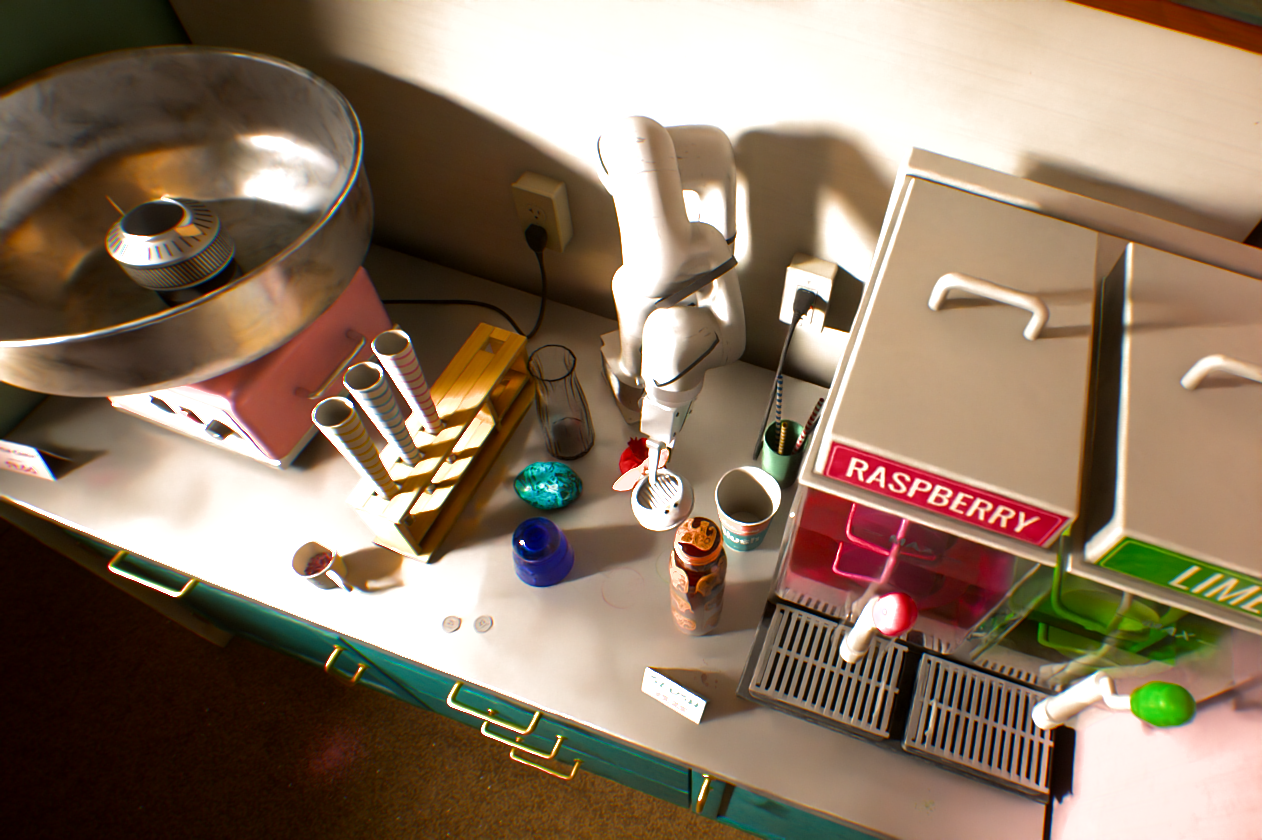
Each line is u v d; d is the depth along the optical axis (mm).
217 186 1097
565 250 1280
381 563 1032
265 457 1051
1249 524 501
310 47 1091
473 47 1003
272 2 1046
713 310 857
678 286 831
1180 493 510
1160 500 504
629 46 931
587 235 1233
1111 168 863
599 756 1281
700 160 895
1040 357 568
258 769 1547
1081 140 848
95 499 1035
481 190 1225
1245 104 762
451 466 1088
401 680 1314
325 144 1075
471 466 1122
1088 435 601
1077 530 548
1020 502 495
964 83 838
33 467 1031
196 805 1496
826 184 1006
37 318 929
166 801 1493
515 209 1236
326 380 1060
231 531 1033
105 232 1031
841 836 1184
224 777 1531
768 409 1128
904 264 611
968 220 654
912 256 618
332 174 1086
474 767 1599
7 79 939
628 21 904
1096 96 804
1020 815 939
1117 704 591
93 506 1029
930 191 671
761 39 871
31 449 1005
